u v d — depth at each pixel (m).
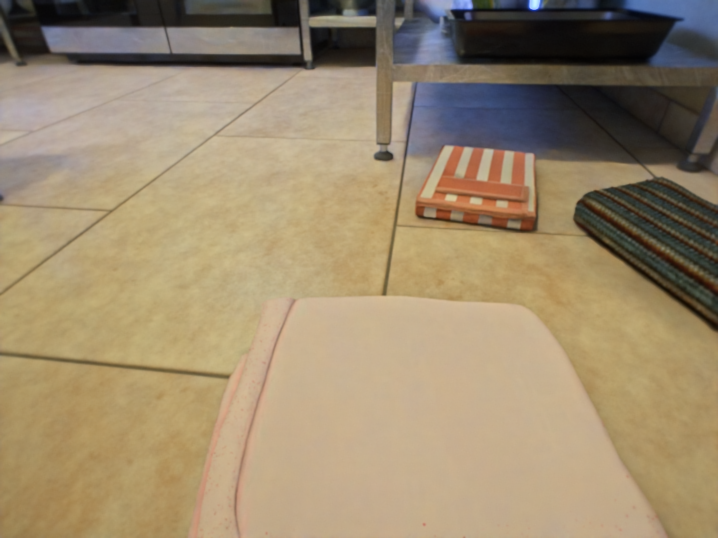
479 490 0.283
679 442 0.342
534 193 0.659
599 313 0.471
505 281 0.522
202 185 0.769
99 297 0.504
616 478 0.290
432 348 0.390
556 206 0.687
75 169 0.840
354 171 0.816
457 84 1.436
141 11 1.639
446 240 0.603
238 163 0.857
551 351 0.387
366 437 0.316
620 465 0.300
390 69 0.762
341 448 0.309
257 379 0.356
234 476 0.288
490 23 0.745
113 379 0.401
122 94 1.369
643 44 0.743
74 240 0.614
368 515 0.271
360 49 2.118
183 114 1.164
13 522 0.296
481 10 0.960
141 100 1.304
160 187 0.764
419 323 0.418
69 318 0.473
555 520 0.267
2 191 0.757
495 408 0.336
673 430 0.351
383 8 0.709
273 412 0.333
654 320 0.461
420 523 0.267
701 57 0.775
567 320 0.462
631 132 0.992
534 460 0.300
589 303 0.486
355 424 0.326
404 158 0.878
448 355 0.383
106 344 0.439
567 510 0.272
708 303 0.448
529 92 1.330
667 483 0.315
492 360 0.377
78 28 1.705
